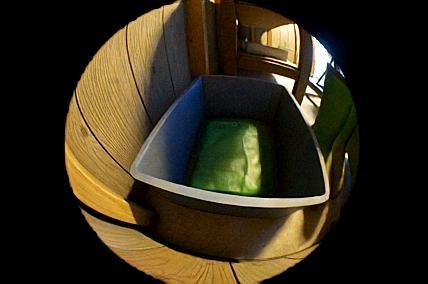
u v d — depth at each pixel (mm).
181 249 194
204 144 358
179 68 368
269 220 251
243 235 233
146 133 293
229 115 491
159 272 50
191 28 293
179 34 277
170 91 360
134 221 169
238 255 193
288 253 158
